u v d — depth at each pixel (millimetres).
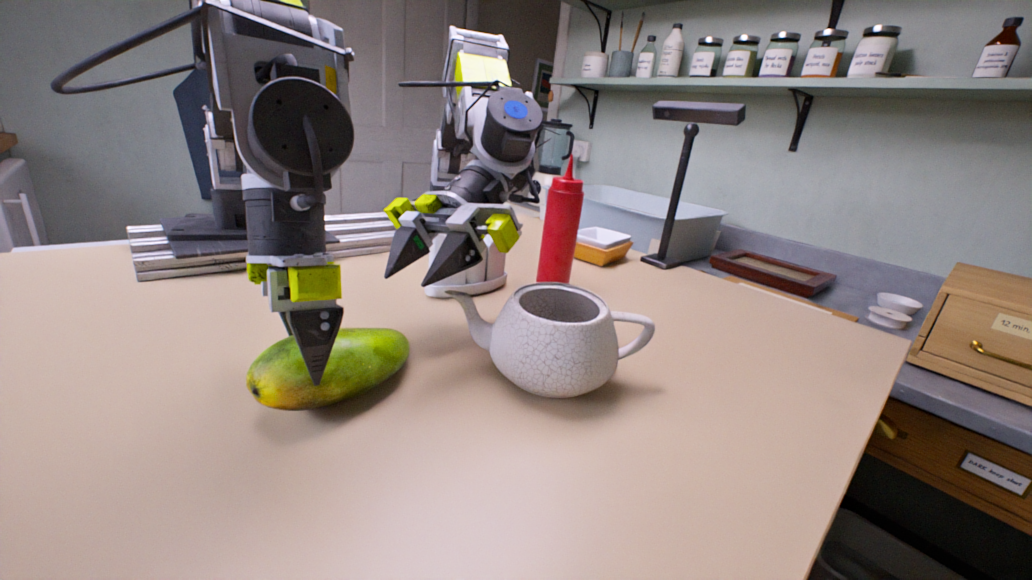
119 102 1749
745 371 485
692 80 1327
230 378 371
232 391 355
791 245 1339
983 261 1052
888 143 1152
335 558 235
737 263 1208
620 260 862
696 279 798
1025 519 662
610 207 1250
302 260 265
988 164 1022
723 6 1410
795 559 266
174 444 296
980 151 1029
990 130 1012
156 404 331
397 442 322
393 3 2183
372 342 361
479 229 402
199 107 1897
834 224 1270
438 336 483
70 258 572
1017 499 662
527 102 422
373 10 2141
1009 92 885
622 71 1589
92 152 1746
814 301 1080
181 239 579
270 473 282
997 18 979
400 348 387
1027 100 947
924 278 1117
